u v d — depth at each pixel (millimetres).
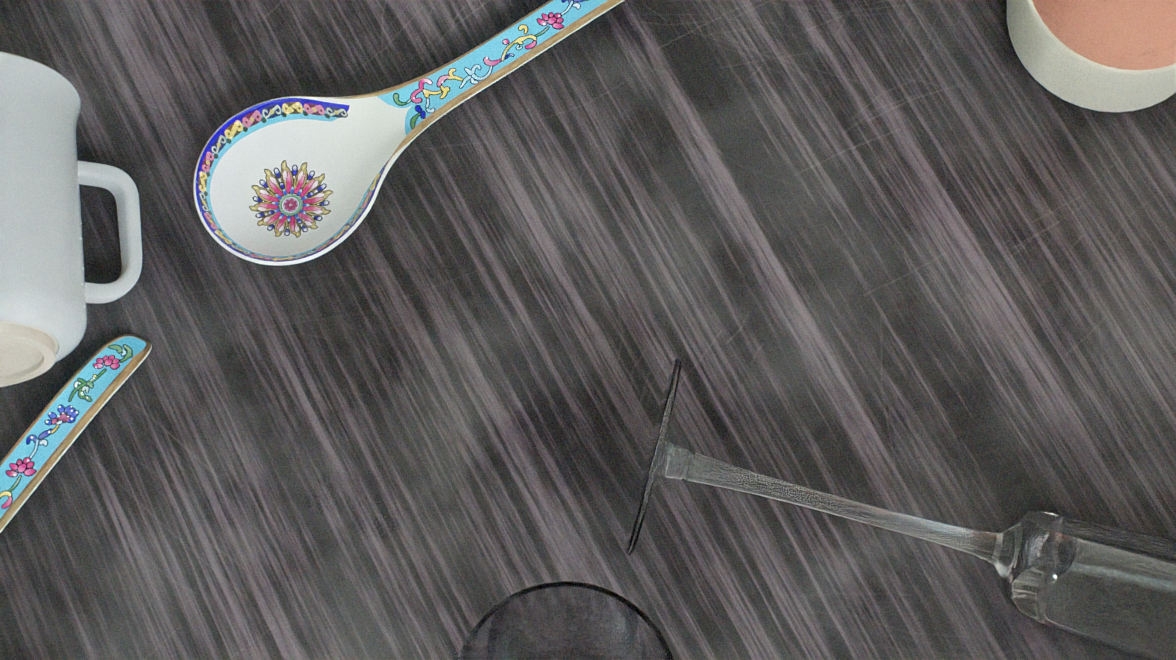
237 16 779
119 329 737
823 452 724
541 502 717
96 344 735
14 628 701
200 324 738
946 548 713
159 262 746
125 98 767
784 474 721
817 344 738
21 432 724
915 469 722
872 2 783
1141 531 716
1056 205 756
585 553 711
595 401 730
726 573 710
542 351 736
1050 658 701
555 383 732
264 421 726
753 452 724
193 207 753
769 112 768
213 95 768
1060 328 740
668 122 766
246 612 703
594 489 719
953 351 737
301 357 734
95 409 715
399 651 700
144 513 715
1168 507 719
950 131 766
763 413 729
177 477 719
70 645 699
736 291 744
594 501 718
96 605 704
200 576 707
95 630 701
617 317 740
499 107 767
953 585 709
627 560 711
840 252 749
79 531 712
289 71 772
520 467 721
